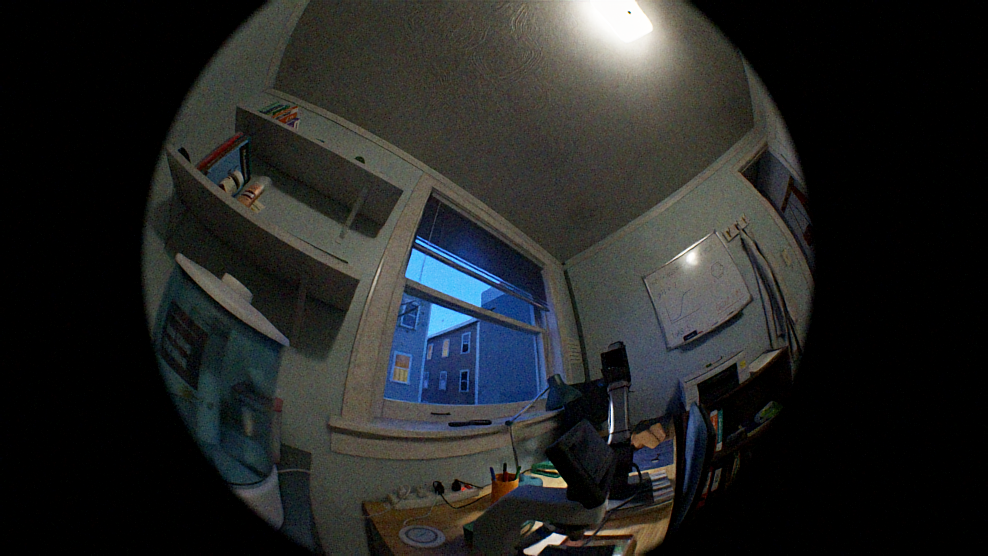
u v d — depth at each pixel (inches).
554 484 12.30
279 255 10.36
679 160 31.46
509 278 45.58
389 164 34.33
